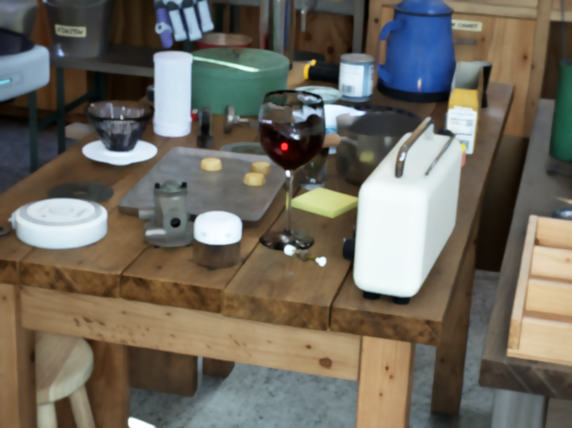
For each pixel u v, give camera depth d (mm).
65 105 4755
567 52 4231
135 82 4766
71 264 1567
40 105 4782
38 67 2402
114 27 4711
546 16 3627
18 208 1751
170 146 2062
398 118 1993
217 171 1935
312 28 4517
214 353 1625
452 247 1680
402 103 2392
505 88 2542
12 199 1785
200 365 2924
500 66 3708
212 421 2679
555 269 1640
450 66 2410
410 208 1433
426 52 2378
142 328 1640
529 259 1598
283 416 2713
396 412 1564
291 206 1808
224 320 1605
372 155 1877
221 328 1610
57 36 4030
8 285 1646
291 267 1589
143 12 4661
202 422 2673
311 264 1601
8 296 1652
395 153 1561
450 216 1627
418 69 2383
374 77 2583
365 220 1457
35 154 4165
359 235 1469
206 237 1558
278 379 2875
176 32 1874
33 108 4108
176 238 1616
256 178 1871
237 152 2046
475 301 3348
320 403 2775
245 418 2698
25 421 1744
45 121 4246
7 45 2349
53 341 2047
